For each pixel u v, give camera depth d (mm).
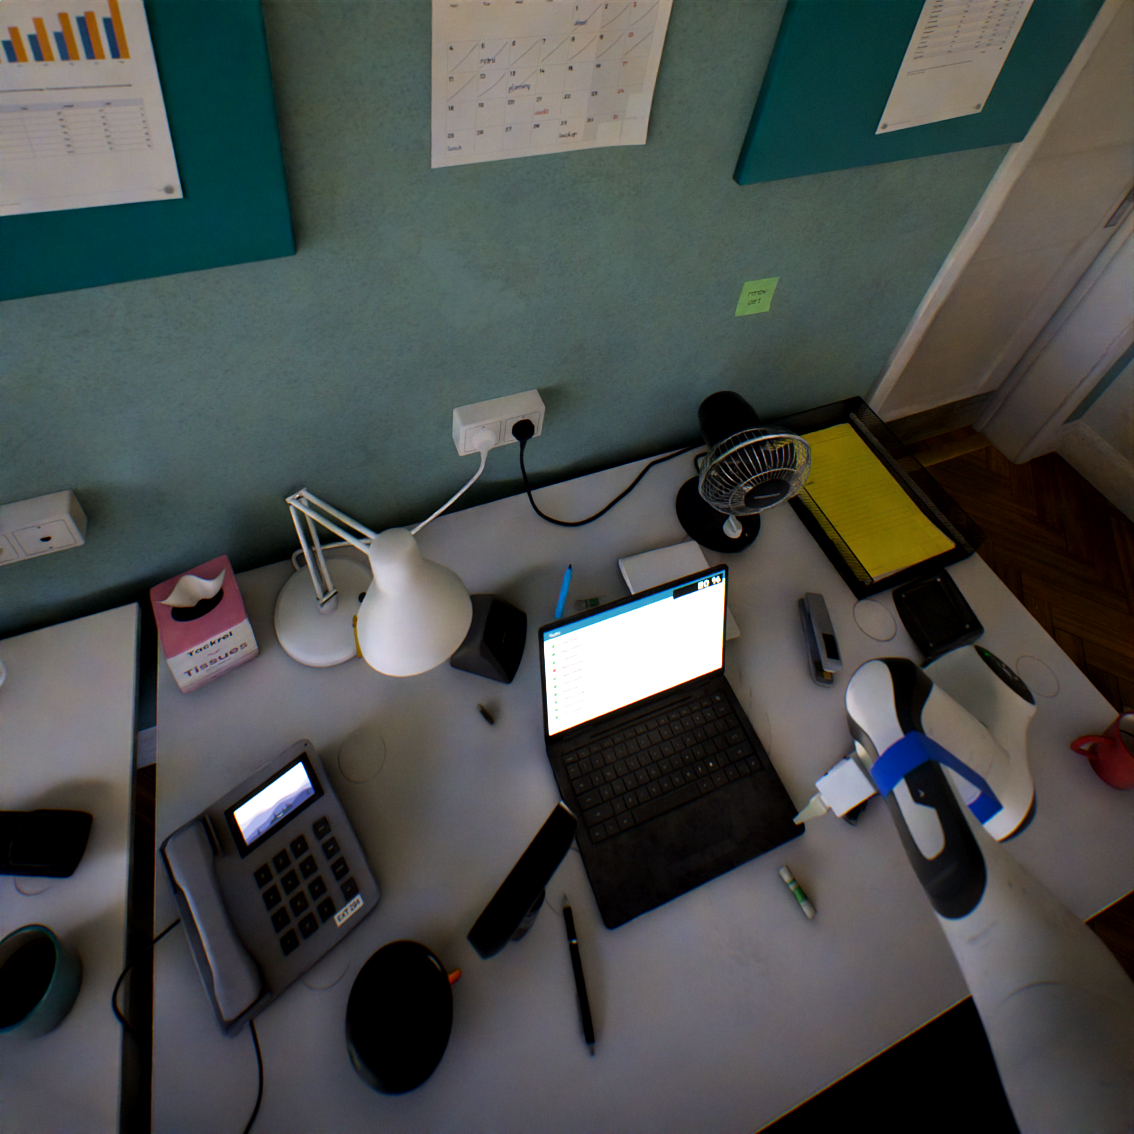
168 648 993
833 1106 951
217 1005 801
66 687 1057
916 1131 940
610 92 914
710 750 1044
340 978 844
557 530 1308
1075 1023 471
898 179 1242
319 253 919
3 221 728
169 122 725
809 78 988
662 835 962
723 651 1111
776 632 1194
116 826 938
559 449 1399
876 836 988
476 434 1199
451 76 825
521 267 1059
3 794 955
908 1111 953
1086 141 1680
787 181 1146
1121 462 2272
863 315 1484
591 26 847
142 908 1060
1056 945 516
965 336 2084
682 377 1392
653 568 1235
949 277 1478
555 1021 830
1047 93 1193
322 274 942
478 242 1000
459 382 1171
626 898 910
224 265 850
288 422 1091
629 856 942
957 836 586
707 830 970
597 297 1160
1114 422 2280
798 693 1123
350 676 1096
